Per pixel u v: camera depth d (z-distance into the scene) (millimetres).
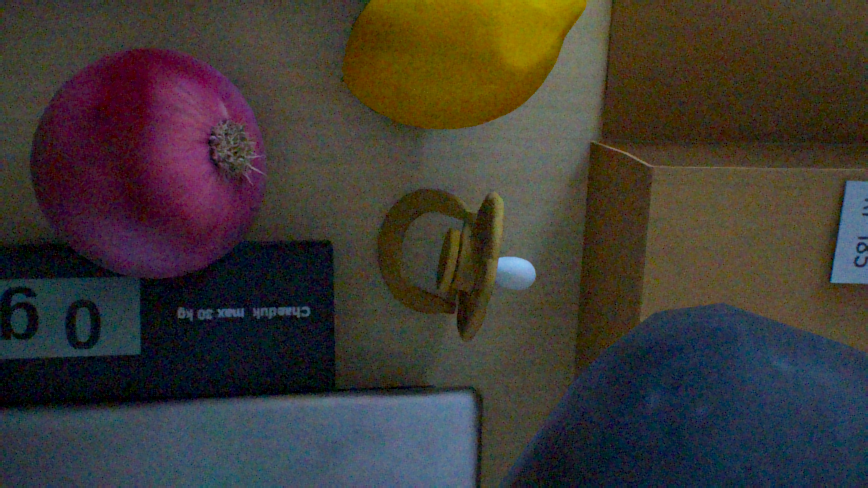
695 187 333
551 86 386
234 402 356
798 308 350
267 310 365
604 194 380
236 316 364
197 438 354
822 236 345
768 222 340
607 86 388
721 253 340
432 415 367
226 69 365
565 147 393
